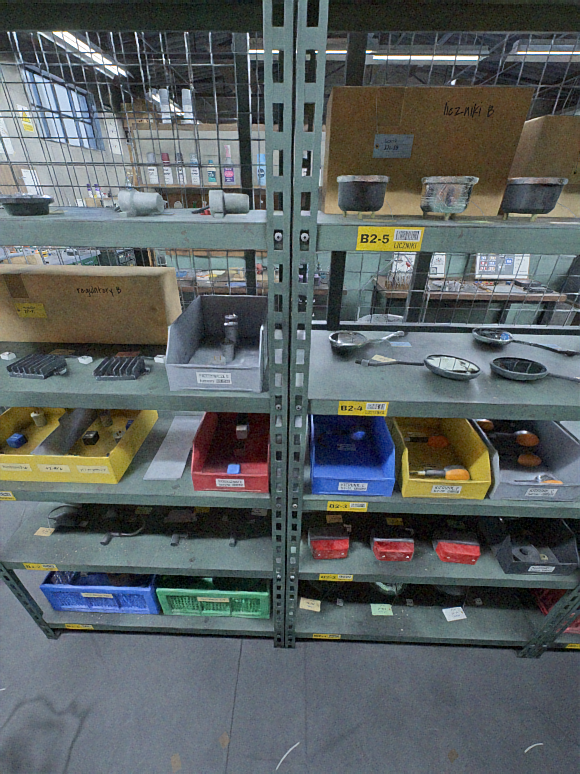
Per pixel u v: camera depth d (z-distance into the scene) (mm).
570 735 1037
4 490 828
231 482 812
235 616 1197
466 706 1092
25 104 3352
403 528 1106
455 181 534
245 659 1195
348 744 1014
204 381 665
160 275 801
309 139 443
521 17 637
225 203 552
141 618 1200
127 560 1000
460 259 2776
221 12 645
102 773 958
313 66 691
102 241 520
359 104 613
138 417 955
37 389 678
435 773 965
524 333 1005
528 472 894
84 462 813
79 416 994
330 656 1206
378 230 500
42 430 1026
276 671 1166
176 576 1298
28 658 1191
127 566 987
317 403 666
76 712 1069
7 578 1053
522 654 1196
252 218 563
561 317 2774
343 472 887
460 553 975
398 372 760
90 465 817
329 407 670
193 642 1239
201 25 655
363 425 1067
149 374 739
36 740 1014
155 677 1148
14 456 809
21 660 1185
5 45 3104
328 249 516
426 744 1016
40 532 1075
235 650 1218
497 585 981
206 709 1079
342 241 510
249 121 800
